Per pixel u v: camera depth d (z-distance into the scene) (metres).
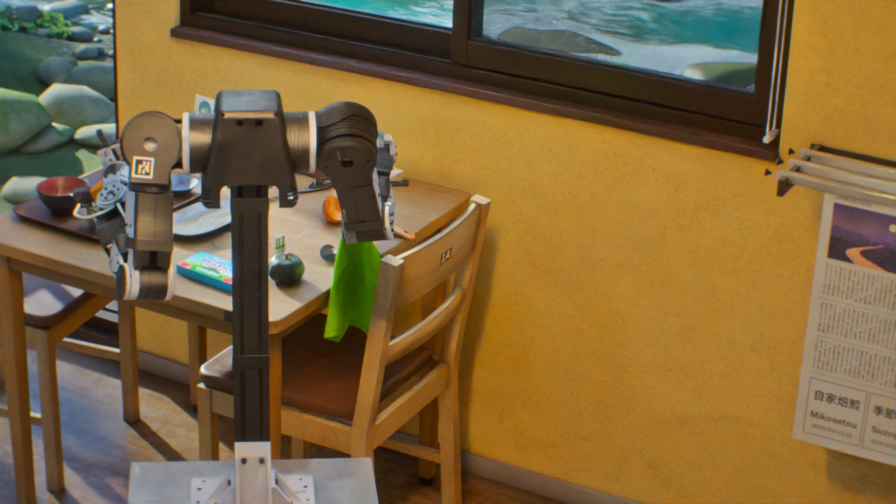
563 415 3.974
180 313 3.383
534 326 3.930
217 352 4.429
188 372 4.491
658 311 3.760
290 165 2.746
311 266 3.454
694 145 3.585
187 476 3.179
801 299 3.583
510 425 4.056
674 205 3.655
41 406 3.915
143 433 4.264
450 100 3.837
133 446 4.204
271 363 3.315
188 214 3.646
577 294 3.846
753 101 3.519
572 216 3.785
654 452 3.887
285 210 3.715
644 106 3.634
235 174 2.736
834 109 3.407
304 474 3.204
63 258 3.446
